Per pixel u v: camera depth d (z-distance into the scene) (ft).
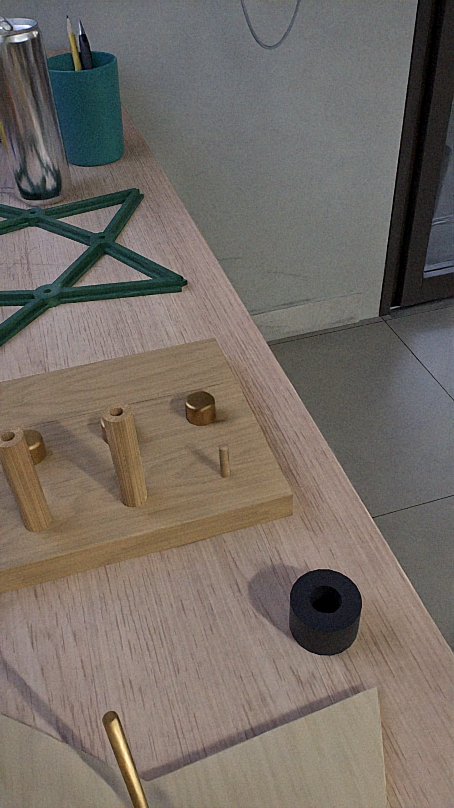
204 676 0.965
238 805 0.819
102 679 0.968
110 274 1.851
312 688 0.945
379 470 4.537
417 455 4.629
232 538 1.150
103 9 3.854
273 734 0.881
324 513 1.183
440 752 0.874
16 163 2.101
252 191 4.835
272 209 4.972
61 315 1.704
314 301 5.625
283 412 1.389
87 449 1.245
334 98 4.583
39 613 1.054
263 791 0.829
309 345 5.650
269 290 5.420
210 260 1.888
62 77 2.236
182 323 1.654
